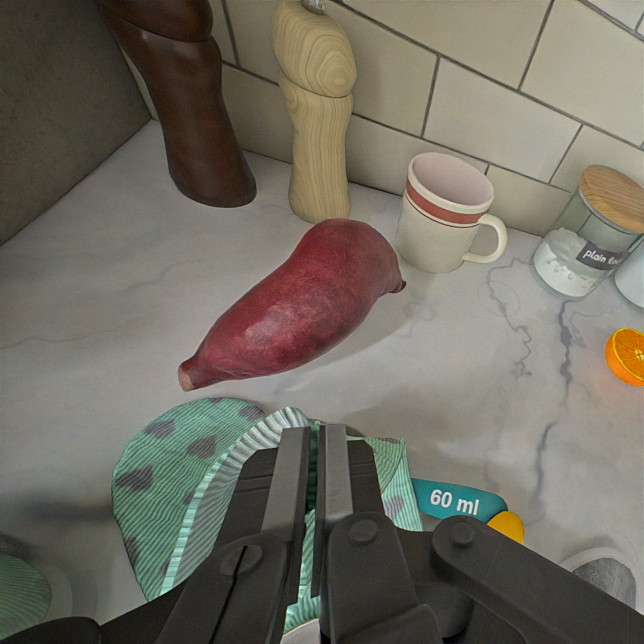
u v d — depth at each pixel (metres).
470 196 0.363
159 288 0.250
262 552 0.059
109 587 0.170
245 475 0.080
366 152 0.363
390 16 0.278
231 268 0.279
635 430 0.357
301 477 0.077
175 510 0.188
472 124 0.349
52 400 0.198
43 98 0.240
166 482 0.192
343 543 0.063
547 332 0.385
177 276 0.259
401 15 0.278
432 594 0.065
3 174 0.224
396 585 0.058
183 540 0.085
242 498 0.074
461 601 0.067
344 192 0.331
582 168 0.400
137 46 0.219
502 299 0.386
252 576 0.056
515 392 0.324
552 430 0.316
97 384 0.208
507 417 0.305
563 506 0.280
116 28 0.215
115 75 0.288
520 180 0.407
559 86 0.328
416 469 0.251
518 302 0.394
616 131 0.368
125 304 0.236
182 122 0.255
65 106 0.254
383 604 0.055
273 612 0.052
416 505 0.205
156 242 0.267
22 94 0.229
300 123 0.269
